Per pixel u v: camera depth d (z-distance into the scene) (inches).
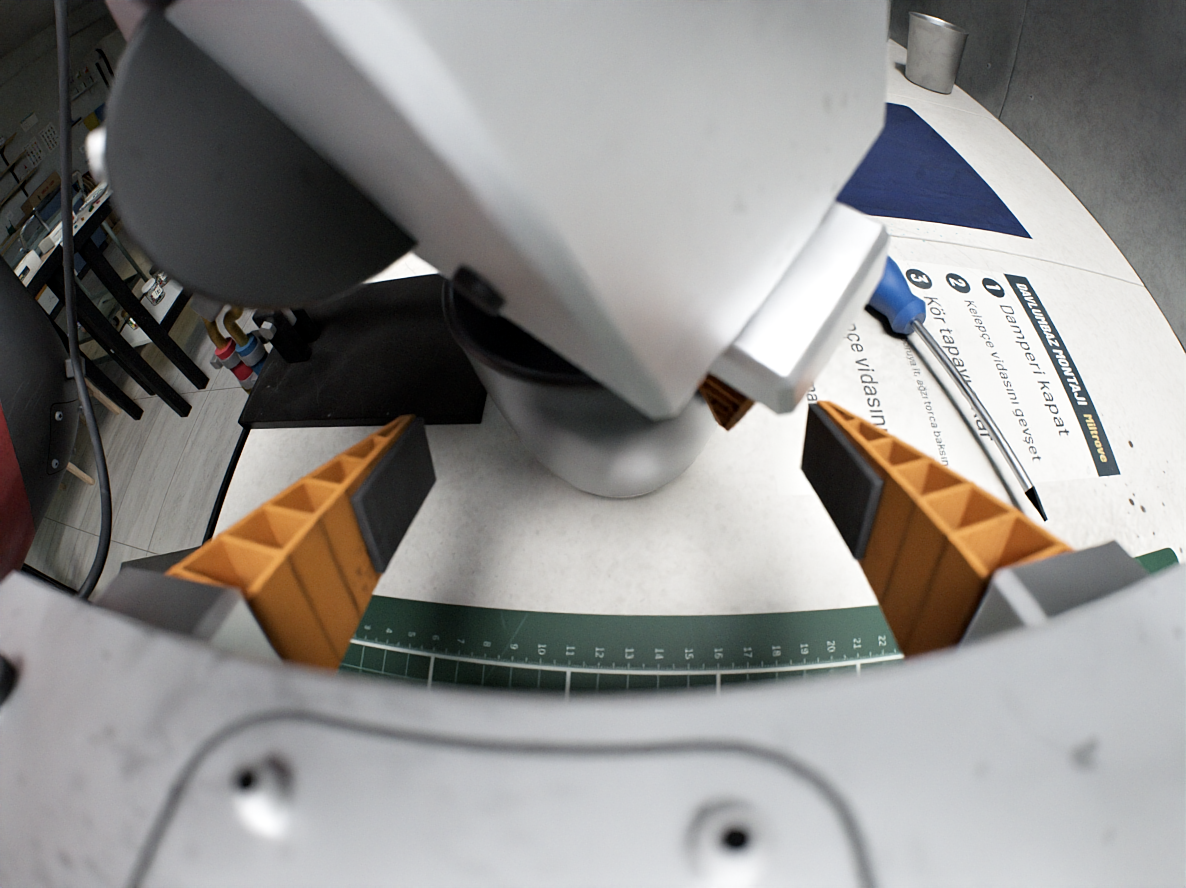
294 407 9.04
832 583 6.42
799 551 6.75
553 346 2.13
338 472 3.26
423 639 6.59
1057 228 10.30
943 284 9.23
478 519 7.64
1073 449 6.69
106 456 53.48
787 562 6.69
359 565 2.93
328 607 2.50
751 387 2.35
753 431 7.88
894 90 16.03
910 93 15.94
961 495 2.38
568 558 7.15
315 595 2.39
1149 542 5.29
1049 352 7.93
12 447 4.73
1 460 4.44
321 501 2.96
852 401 7.94
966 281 9.23
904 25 19.86
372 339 9.72
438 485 8.05
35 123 69.09
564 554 7.19
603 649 6.29
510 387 4.50
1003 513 2.13
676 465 5.94
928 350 8.32
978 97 15.78
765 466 7.53
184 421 53.77
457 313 4.77
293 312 9.17
